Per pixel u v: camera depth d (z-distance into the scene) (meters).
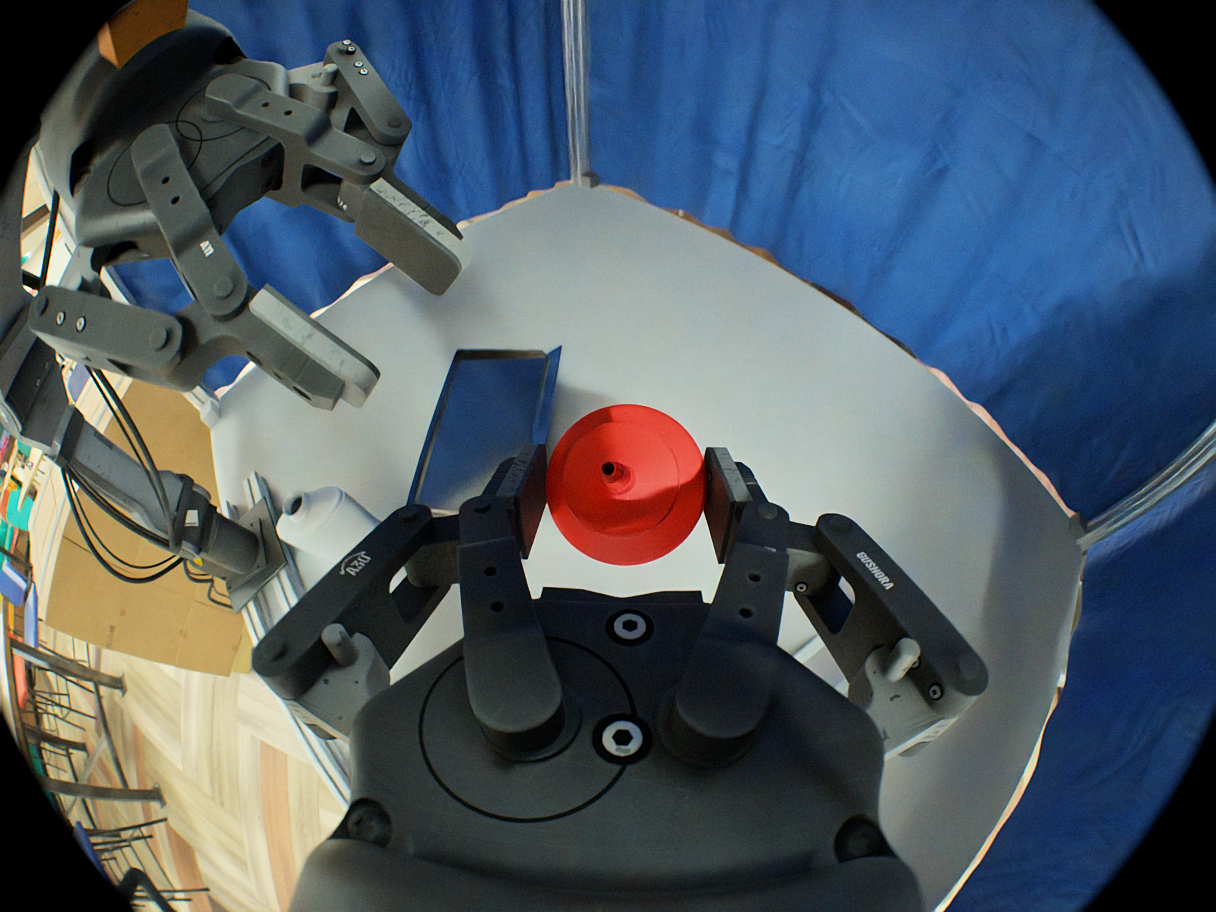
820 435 0.519
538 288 0.680
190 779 0.555
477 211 0.839
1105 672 0.185
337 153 0.069
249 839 0.508
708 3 0.392
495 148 0.735
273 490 0.471
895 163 0.422
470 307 0.658
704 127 0.633
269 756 0.747
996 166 0.281
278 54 0.255
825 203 0.565
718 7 0.387
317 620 0.057
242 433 0.527
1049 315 0.340
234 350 0.066
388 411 0.542
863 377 0.578
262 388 0.581
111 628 0.353
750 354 0.596
